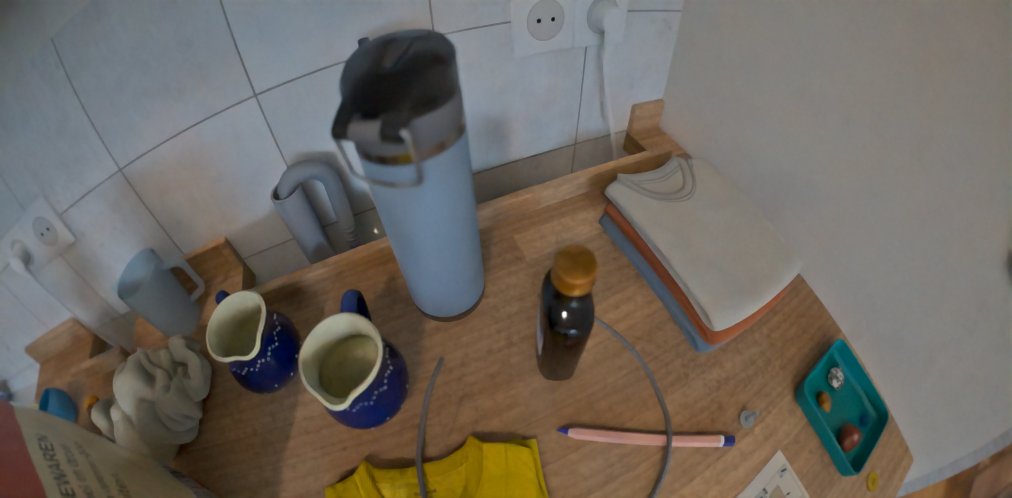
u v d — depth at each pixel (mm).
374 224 499
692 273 321
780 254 330
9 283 199
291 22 274
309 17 279
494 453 274
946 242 167
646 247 369
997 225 98
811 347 320
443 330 368
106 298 341
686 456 274
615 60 459
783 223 395
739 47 367
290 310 385
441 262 290
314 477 274
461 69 390
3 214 158
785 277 314
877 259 262
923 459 181
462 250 295
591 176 461
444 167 228
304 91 329
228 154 331
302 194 371
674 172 428
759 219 362
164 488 163
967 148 122
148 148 271
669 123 554
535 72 430
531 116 478
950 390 158
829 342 320
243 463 274
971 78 94
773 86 343
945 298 172
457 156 233
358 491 254
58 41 132
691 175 421
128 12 173
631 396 316
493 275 407
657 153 486
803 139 328
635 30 433
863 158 254
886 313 256
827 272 339
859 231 282
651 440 279
